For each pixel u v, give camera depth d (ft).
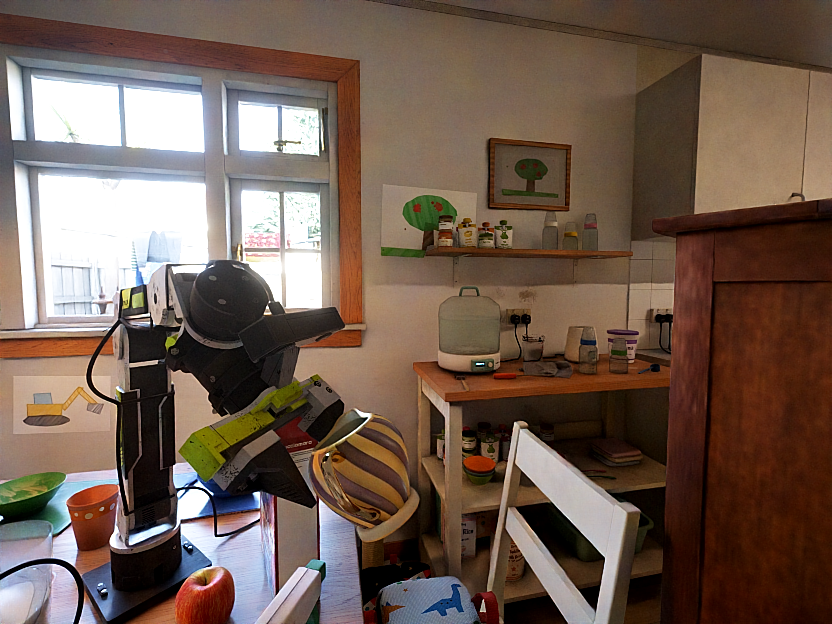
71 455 4.619
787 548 1.559
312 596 1.090
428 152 5.343
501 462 5.173
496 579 3.021
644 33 5.811
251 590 1.984
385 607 2.501
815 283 1.467
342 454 1.018
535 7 5.263
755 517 1.631
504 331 5.770
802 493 1.519
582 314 6.048
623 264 6.156
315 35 4.924
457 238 5.333
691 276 1.749
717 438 1.718
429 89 5.290
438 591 2.606
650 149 5.752
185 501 2.764
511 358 5.680
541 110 5.676
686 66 5.160
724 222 1.592
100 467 4.695
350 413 1.323
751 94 5.163
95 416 4.646
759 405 1.605
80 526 2.247
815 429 1.483
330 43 4.970
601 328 6.141
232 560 2.200
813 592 1.508
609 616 1.854
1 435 4.451
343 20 4.987
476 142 5.487
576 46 5.735
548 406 6.018
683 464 1.805
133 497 1.878
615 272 6.133
